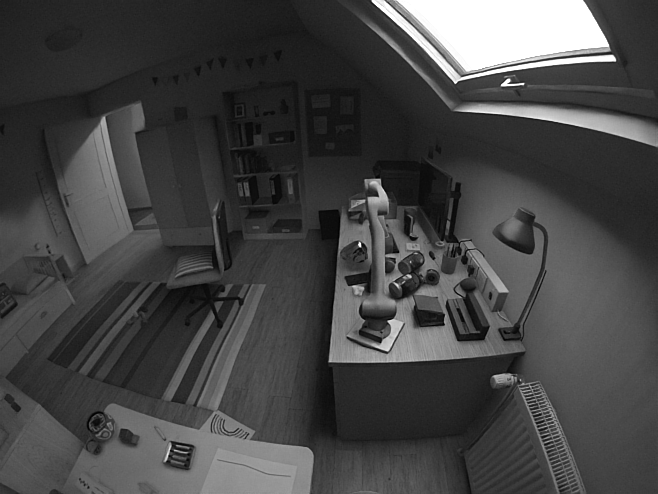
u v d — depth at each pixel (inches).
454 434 46.29
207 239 122.01
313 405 55.95
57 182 92.36
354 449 46.21
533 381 29.27
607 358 17.01
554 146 22.72
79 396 50.08
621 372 14.72
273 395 58.34
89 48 51.38
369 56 60.58
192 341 72.97
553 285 27.51
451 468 39.96
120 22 44.78
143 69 100.03
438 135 71.92
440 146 71.00
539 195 30.10
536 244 31.40
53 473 19.42
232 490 24.85
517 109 26.40
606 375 16.62
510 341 33.14
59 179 93.36
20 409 19.84
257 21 74.77
